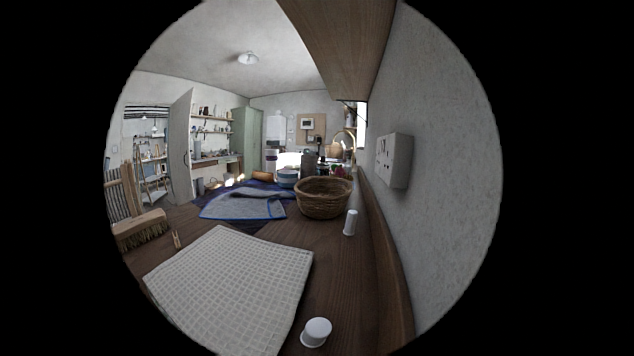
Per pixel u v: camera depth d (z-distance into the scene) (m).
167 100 1.395
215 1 0.328
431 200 0.107
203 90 2.092
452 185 0.073
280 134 3.180
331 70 0.406
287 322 0.091
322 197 0.341
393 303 0.085
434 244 0.082
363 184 0.626
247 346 0.052
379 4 0.083
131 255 0.089
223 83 2.281
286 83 2.663
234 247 0.213
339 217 0.393
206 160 2.101
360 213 0.415
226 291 0.120
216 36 0.847
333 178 0.556
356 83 0.484
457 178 0.067
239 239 0.237
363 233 0.307
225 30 0.796
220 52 1.203
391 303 0.089
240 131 3.031
